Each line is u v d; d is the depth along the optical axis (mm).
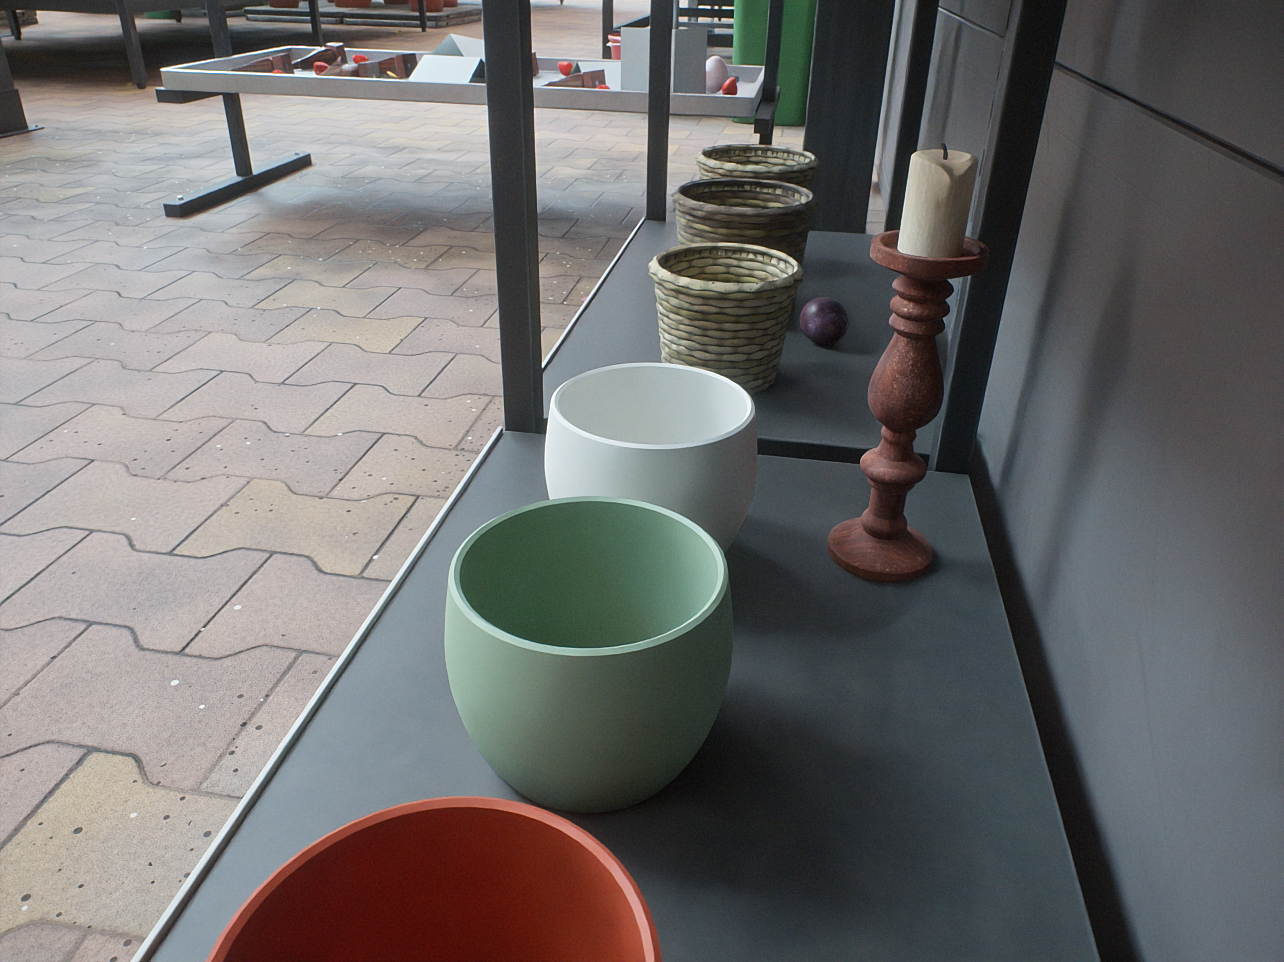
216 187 2241
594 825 481
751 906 443
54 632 853
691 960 418
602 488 607
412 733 534
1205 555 433
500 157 755
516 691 431
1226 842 390
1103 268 616
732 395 683
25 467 1113
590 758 440
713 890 450
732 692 570
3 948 587
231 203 2233
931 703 565
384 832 341
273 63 2110
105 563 948
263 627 866
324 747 523
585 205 2297
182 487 1082
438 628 616
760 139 2117
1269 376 392
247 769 718
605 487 606
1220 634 412
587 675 421
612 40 3519
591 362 1015
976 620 637
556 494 642
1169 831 442
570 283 1766
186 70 1984
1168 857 441
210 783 705
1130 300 562
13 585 913
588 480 611
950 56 1412
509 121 740
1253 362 407
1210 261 459
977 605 652
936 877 459
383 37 6104
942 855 470
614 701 427
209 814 681
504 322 821
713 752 527
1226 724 399
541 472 801
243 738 746
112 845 655
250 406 1272
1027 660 701
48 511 1030
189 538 991
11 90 2914
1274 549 375
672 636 430
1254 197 420
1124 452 547
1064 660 617
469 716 461
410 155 2780
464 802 344
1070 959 423
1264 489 387
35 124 3080
